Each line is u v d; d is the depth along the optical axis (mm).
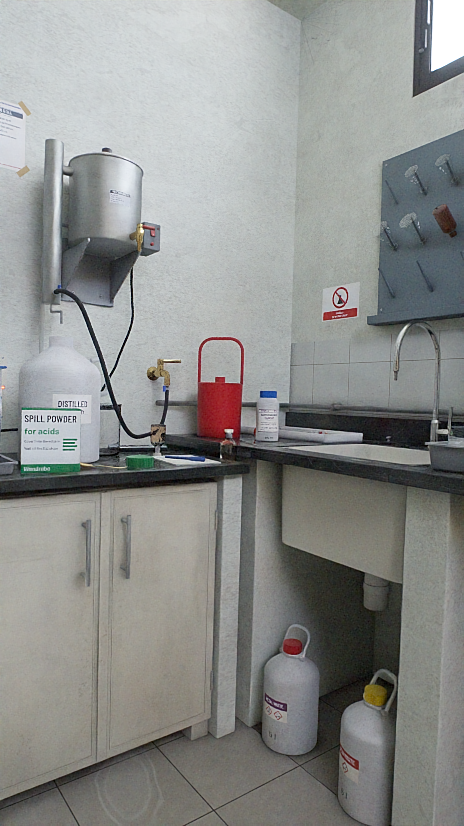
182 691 1578
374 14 2064
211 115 2140
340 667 1948
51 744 1350
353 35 2149
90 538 1343
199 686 1613
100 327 1907
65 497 1345
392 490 1332
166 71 2013
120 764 1515
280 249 2385
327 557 1513
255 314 2318
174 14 2022
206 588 1612
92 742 1415
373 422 2042
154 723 1526
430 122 1870
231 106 2195
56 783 1431
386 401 2020
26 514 1290
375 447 1850
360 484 1413
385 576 1353
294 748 1571
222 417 1952
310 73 2346
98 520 1399
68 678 1369
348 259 2172
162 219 2033
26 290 1752
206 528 1602
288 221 2405
